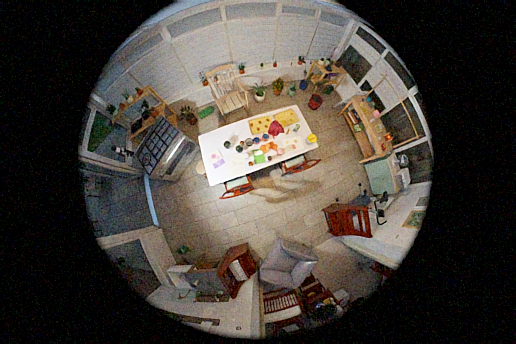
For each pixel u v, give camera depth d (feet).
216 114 8.966
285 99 9.218
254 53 6.484
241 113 8.944
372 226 4.705
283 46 6.305
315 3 2.700
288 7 3.383
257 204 7.587
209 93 8.302
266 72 8.112
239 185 6.342
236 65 7.107
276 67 7.627
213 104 9.184
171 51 4.132
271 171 8.020
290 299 4.606
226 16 3.507
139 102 5.925
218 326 1.738
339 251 6.620
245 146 5.908
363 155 7.587
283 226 7.256
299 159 6.559
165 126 5.665
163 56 4.135
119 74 3.213
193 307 2.773
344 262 6.328
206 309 2.750
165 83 5.945
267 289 6.109
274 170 8.032
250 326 1.781
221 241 7.049
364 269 5.849
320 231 7.087
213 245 6.972
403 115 5.778
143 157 5.241
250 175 7.978
